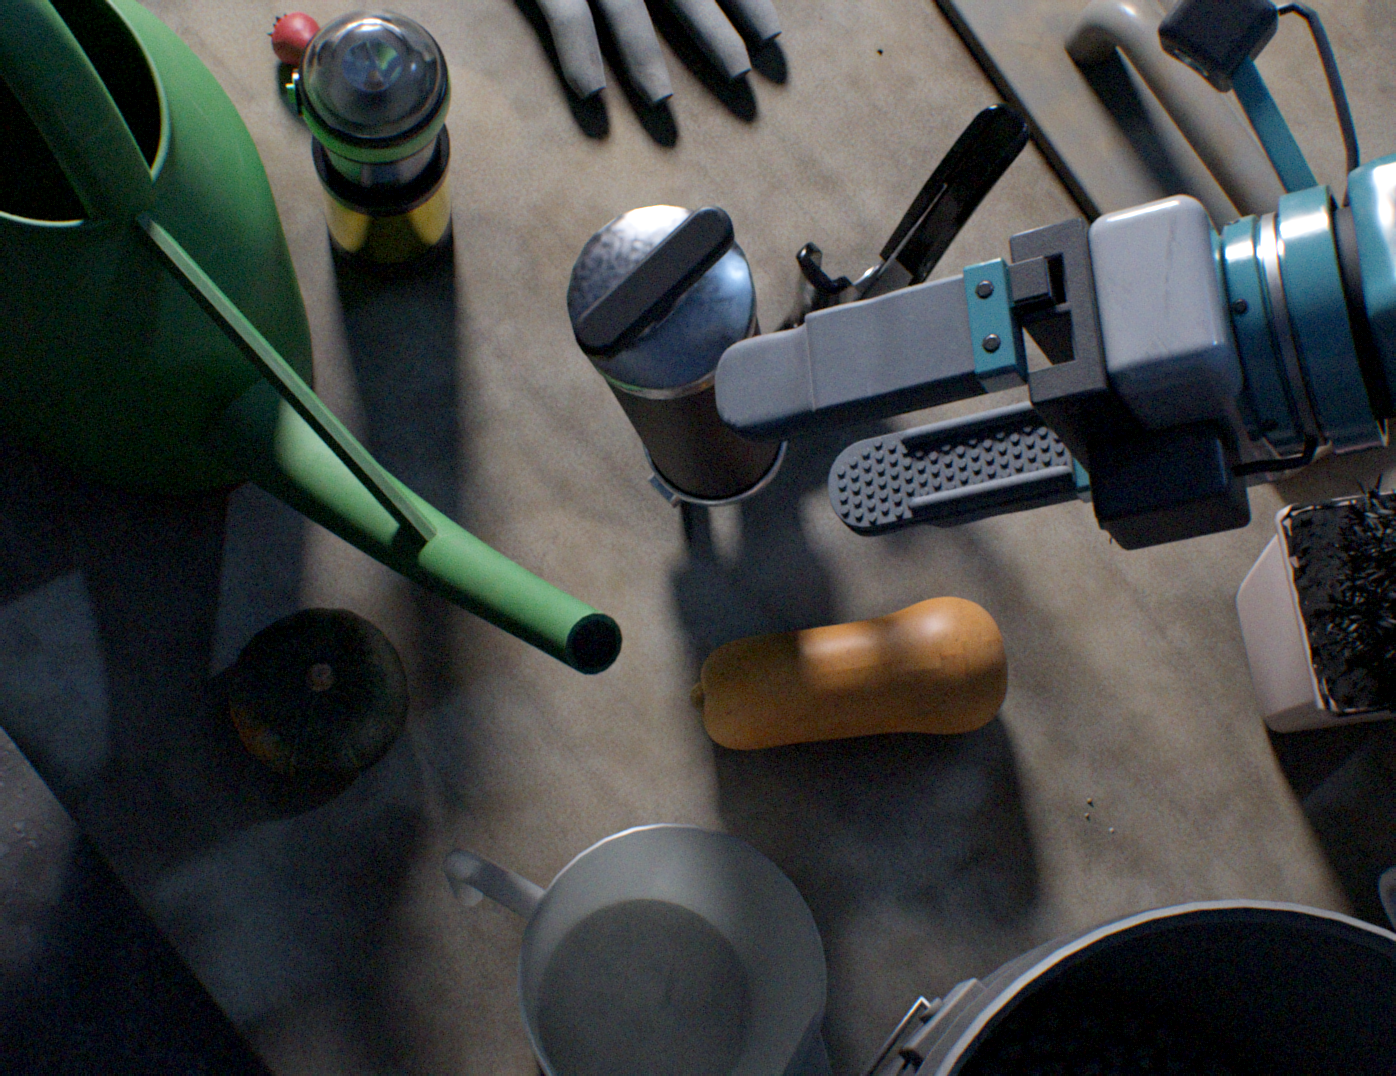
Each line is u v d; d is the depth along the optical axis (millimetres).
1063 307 542
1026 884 930
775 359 572
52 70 700
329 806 912
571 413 970
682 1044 895
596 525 956
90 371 806
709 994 902
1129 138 1017
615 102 1014
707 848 795
